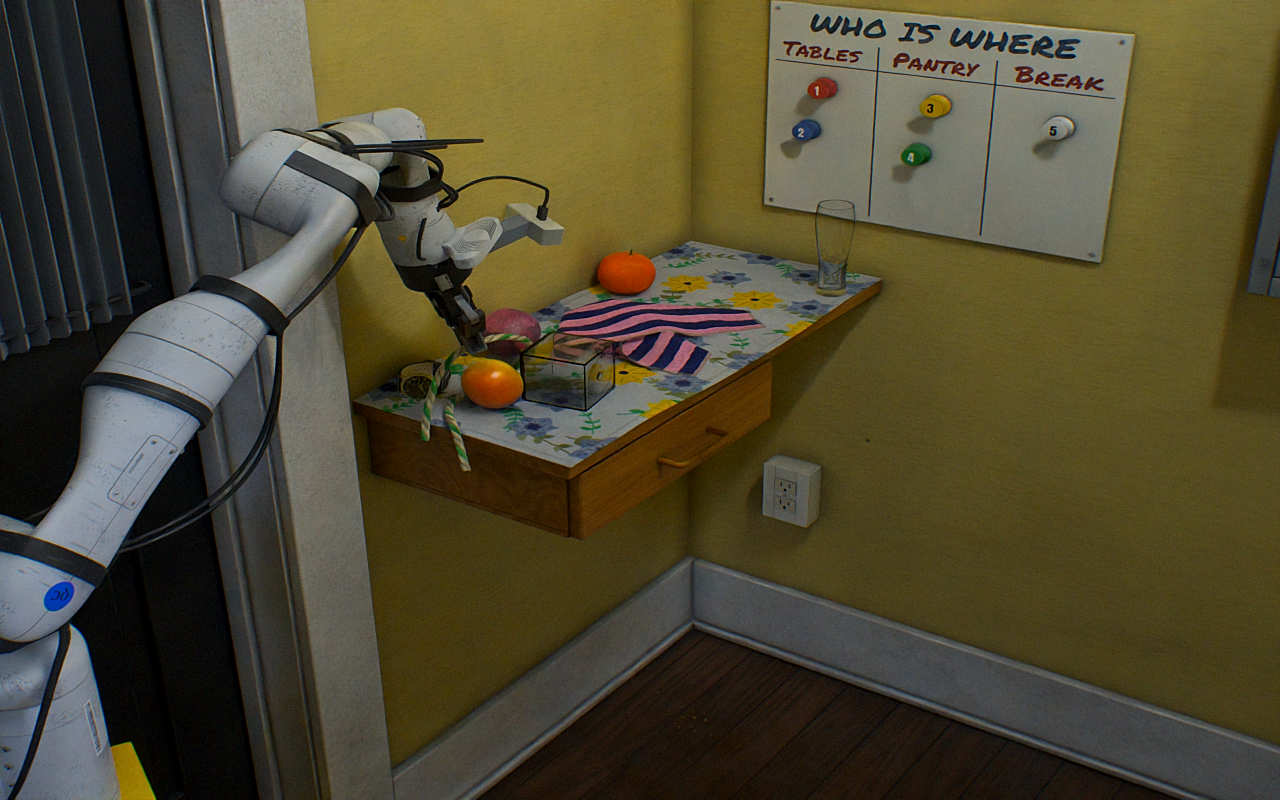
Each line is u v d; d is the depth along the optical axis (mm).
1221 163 1842
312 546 1826
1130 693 2225
